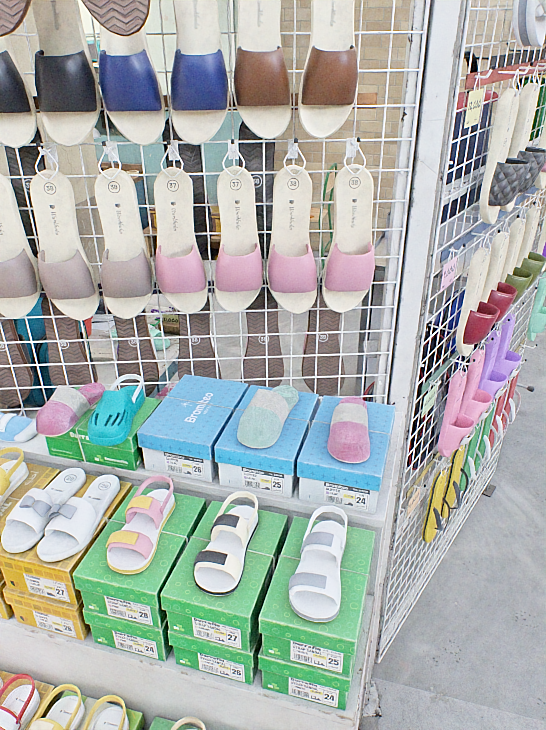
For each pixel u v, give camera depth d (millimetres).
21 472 1031
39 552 877
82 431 1020
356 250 1023
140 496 920
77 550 893
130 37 837
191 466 1008
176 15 824
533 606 2105
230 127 4874
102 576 860
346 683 818
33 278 997
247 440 952
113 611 888
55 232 972
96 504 969
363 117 4672
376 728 1742
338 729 875
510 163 1186
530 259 1638
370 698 1817
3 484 987
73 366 1203
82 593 887
